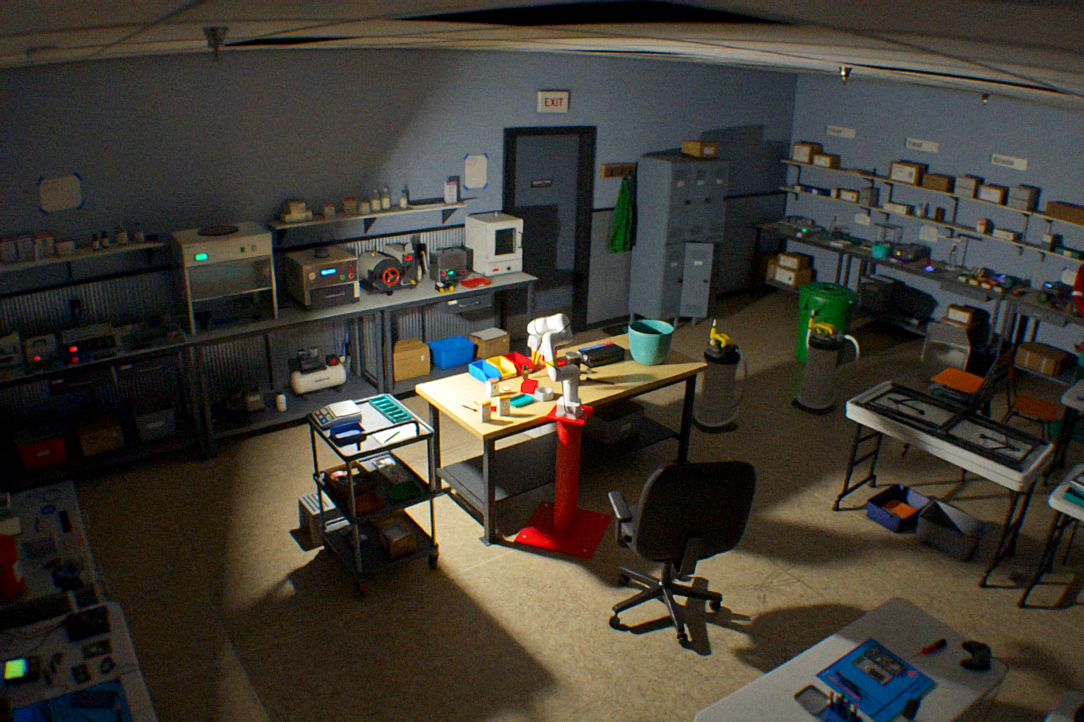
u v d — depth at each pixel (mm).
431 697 3185
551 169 7083
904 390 4697
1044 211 6731
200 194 5059
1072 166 6386
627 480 5057
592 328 7877
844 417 6076
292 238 5612
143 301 5008
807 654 2671
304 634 3502
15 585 2277
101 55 3770
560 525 4412
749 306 8878
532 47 5035
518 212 7003
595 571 4116
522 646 3532
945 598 3859
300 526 4332
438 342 6455
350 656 3389
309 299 5287
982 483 5059
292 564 4018
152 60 4541
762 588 3991
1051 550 3920
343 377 5758
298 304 5415
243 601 3686
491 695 3219
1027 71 2024
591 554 4244
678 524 3275
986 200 6999
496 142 6487
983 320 7524
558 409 4141
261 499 4610
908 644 2697
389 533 3922
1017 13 874
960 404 5002
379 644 3484
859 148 8337
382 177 5926
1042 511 4678
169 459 4984
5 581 2236
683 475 3125
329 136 5538
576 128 6933
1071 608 3687
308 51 5213
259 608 3648
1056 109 6381
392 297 5722
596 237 7532
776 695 2477
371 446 3608
